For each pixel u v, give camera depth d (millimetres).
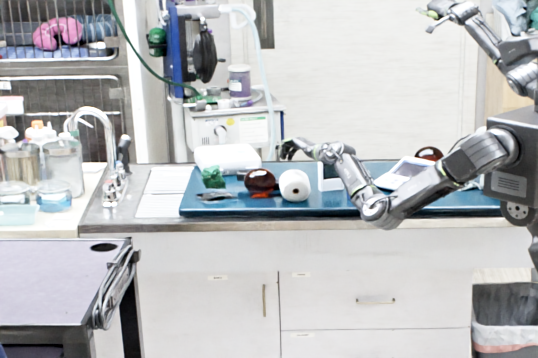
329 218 3855
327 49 6253
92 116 6251
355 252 3880
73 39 5595
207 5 5305
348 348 4051
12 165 3998
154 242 3876
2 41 5364
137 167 4368
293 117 6420
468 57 6172
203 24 5242
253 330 4026
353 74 6310
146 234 3864
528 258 3879
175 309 3996
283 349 4057
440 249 3870
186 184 4193
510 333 4054
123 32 4945
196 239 3869
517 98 5661
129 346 3502
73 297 3001
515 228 3833
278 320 4008
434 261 3889
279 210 3864
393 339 4033
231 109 5423
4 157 4002
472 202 3873
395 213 3489
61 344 2874
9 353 2931
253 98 5624
